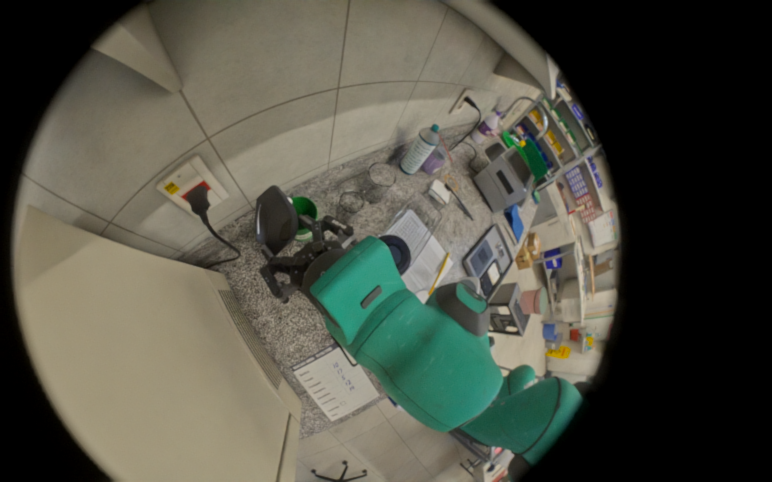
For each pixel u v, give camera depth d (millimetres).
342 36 121
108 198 136
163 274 201
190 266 289
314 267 204
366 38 129
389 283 144
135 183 159
